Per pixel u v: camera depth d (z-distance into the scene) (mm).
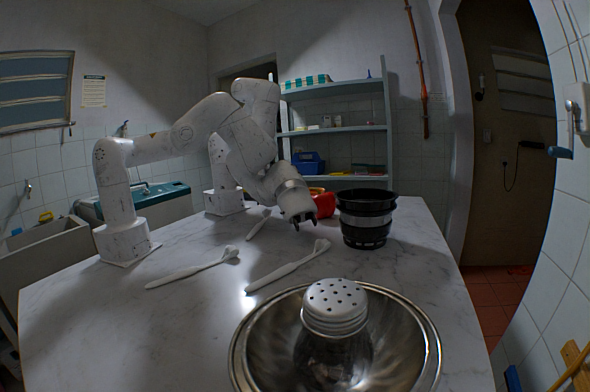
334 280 129
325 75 1396
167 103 1747
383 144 1647
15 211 587
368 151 1713
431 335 112
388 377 113
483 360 118
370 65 1506
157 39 1462
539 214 1127
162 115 1717
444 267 290
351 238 393
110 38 1033
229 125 407
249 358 116
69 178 985
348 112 1694
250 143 428
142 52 1363
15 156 566
